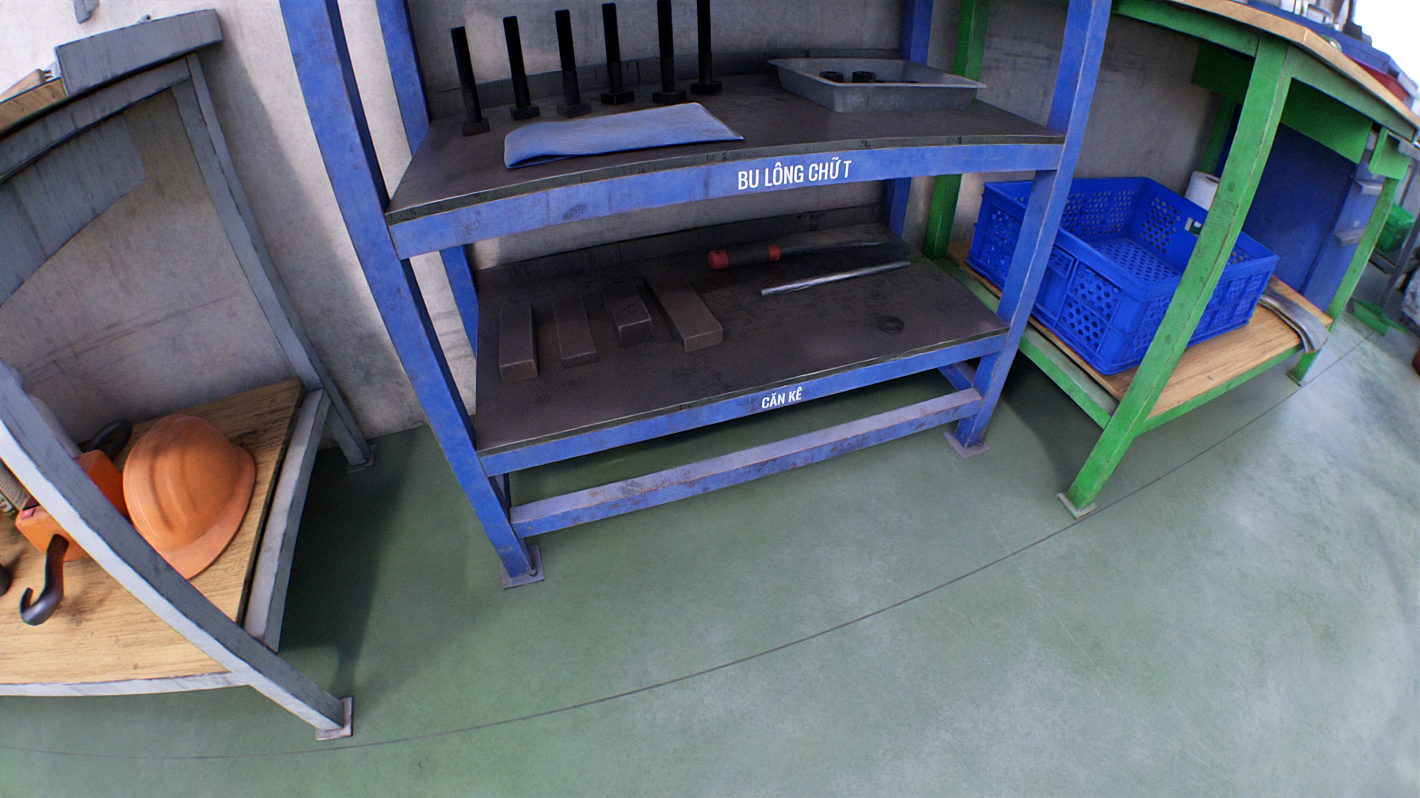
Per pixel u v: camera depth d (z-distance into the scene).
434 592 0.839
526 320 0.833
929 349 0.809
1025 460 1.011
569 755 0.652
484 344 0.842
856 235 1.084
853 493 0.977
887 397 1.164
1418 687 0.453
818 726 0.676
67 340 0.699
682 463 1.046
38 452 0.267
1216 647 0.665
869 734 0.661
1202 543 0.820
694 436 1.098
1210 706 0.596
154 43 0.398
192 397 0.893
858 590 0.832
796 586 0.844
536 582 0.858
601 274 0.989
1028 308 0.825
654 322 0.867
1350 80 0.426
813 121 0.613
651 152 0.531
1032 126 0.651
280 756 0.603
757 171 0.550
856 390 1.184
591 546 0.911
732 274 0.972
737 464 0.856
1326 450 0.944
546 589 0.849
